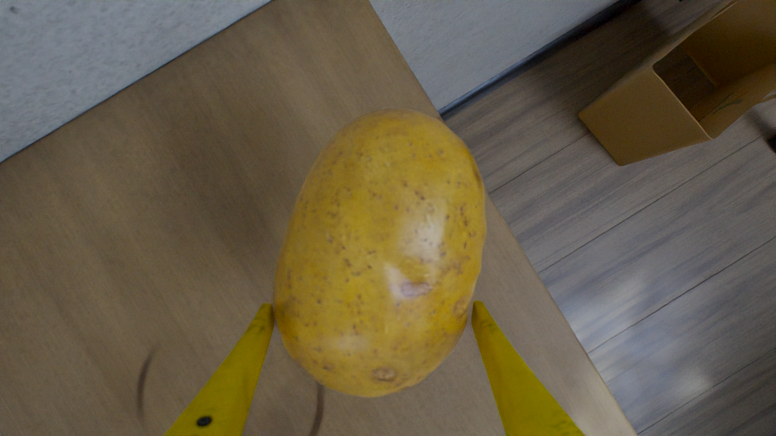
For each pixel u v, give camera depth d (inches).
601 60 41.14
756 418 40.44
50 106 10.75
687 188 40.91
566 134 40.96
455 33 22.38
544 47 38.13
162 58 11.44
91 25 9.22
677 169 40.94
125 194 11.50
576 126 40.98
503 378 5.62
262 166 11.54
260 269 11.48
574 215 40.78
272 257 11.49
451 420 11.41
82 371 11.39
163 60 11.54
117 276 11.45
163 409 11.38
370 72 11.61
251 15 11.64
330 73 11.61
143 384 11.37
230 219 11.50
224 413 5.04
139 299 11.44
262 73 11.60
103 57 10.25
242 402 5.43
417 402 11.42
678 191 40.89
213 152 11.54
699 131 29.70
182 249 11.48
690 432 40.37
